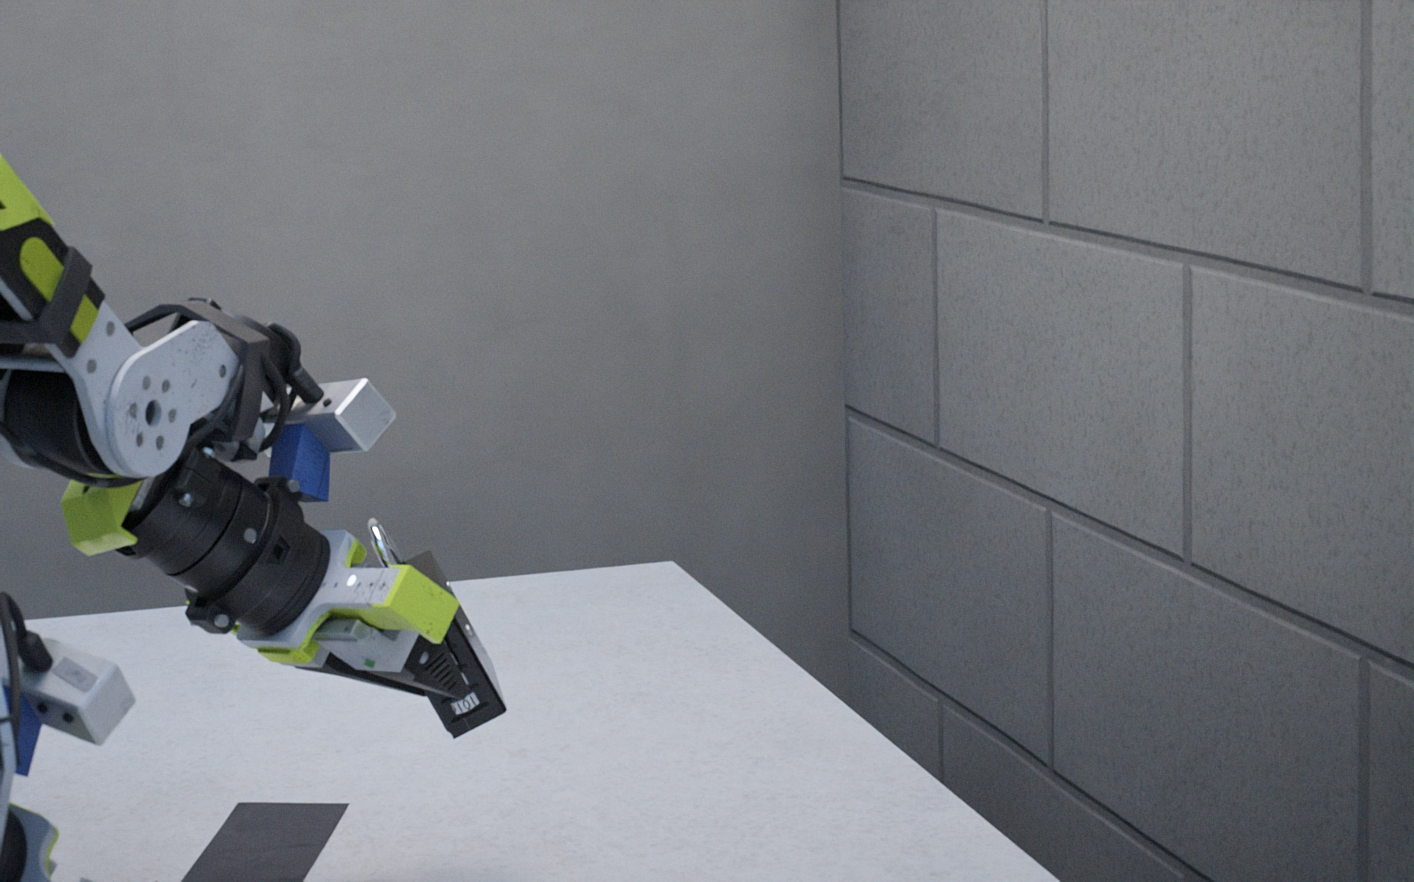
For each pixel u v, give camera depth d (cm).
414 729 148.2
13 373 103.5
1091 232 163.0
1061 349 168.5
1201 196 148.3
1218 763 150.0
